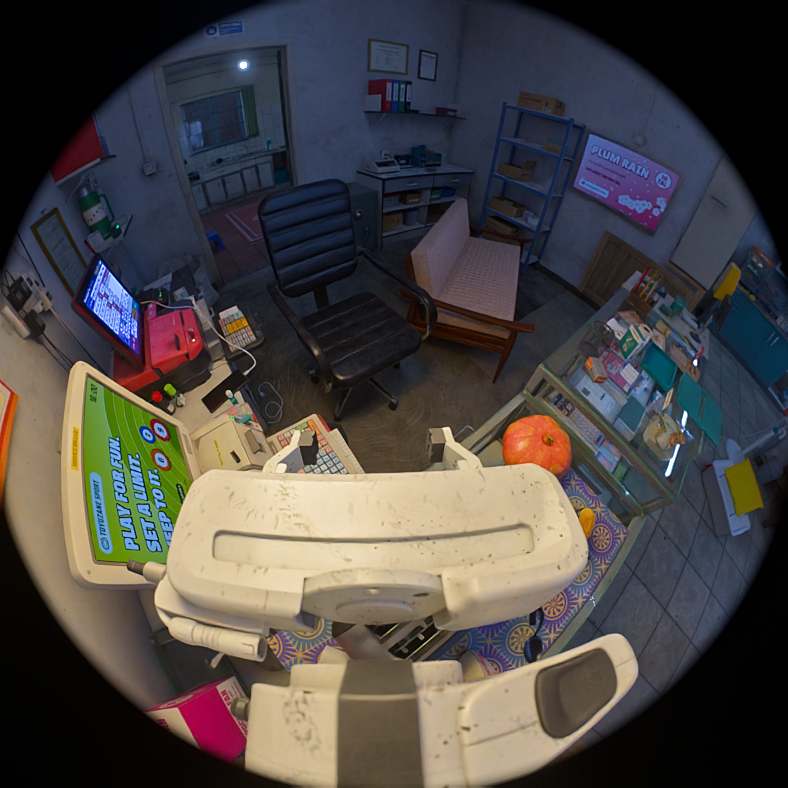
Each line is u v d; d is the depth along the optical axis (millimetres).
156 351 659
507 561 97
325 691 51
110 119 765
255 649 72
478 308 1573
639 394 659
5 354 276
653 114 960
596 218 1939
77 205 733
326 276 1400
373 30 1236
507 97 1784
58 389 476
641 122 1083
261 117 3441
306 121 1713
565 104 1427
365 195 2189
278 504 121
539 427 603
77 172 552
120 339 538
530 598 85
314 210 1136
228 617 82
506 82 1667
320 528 112
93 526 187
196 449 532
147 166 1191
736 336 2205
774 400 1846
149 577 87
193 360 719
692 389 453
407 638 328
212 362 853
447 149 2705
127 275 1413
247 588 84
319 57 1287
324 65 1366
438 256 1493
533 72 1416
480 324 1557
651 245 1640
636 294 900
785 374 1757
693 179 1032
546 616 436
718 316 742
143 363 615
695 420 402
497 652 398
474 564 98
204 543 97
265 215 1019
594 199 1822
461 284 1732
